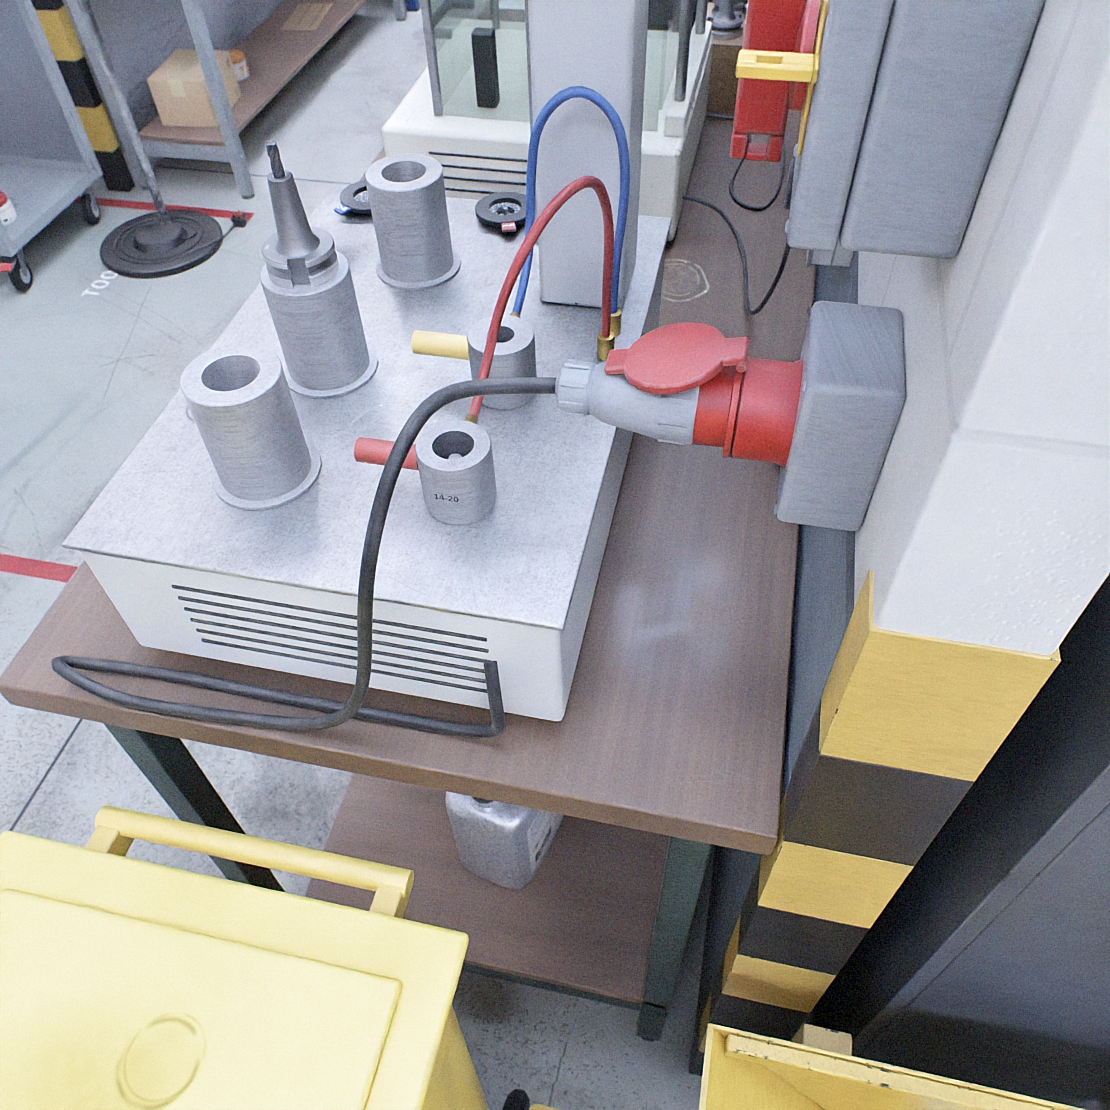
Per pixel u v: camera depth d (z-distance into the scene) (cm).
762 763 80.0
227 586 76.0
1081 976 85.9
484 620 71.5
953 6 37.4
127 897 82.0
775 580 93.3
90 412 251.7
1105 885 71.7
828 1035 92.9
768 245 134.3
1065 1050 102.1
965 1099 83.9
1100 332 36.0
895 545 50.0
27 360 267.7
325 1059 72.1
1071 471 41.4
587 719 83.2
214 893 82.1
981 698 55.0
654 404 60.0
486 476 73.7
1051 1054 104.1
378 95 380.7
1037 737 72.0
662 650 88.0
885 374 53.9
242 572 73.4
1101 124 30.5
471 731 80.8
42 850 85.0
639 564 95.1
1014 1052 106.4
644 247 103.4
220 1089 70.9
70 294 289.6
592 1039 147.2
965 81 39.4
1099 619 64.2
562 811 80.8
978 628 50.7
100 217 318.6
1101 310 35.4
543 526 75.9
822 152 42.8
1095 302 35.2
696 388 59.3
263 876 132.7
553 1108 134.6
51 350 270.6
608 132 81.3
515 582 72.1
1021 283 35.4
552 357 90.7
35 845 85.4
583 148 82.9
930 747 60.2
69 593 94.2
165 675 86.2
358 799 151.4
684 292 126.9
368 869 84.8
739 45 154.4
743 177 147.6
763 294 126.2
